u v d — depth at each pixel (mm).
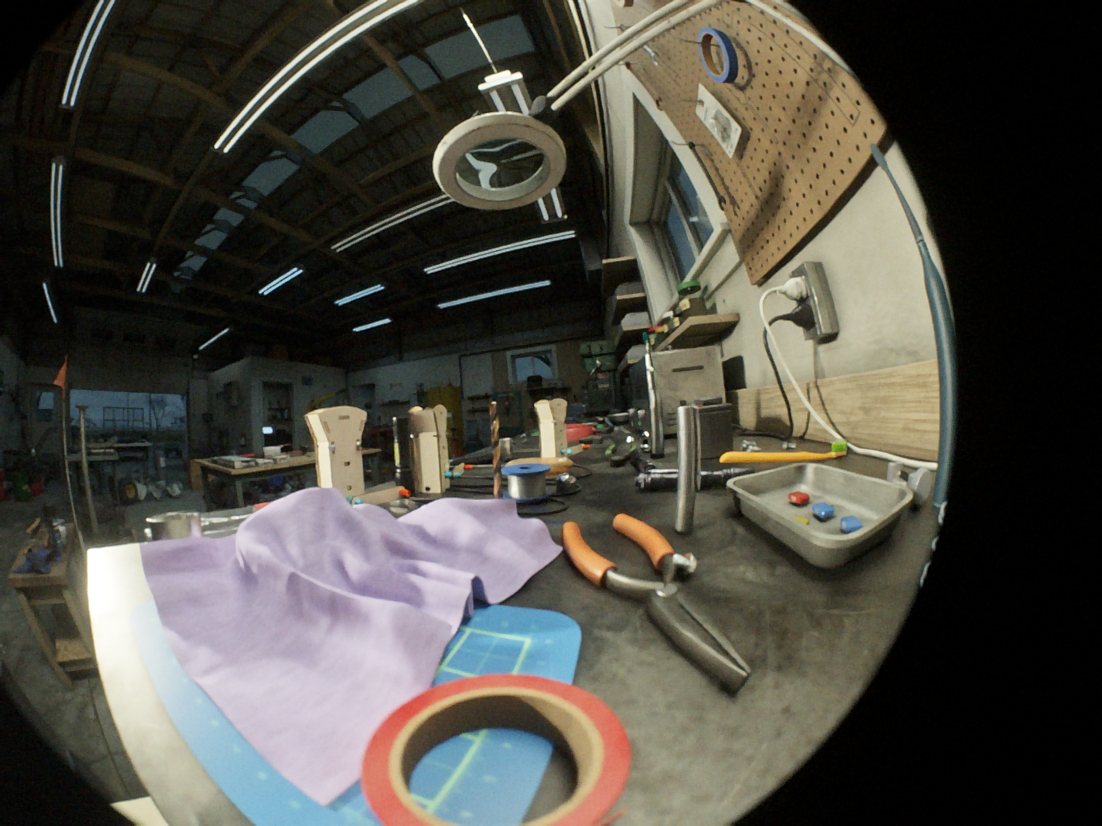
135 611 70
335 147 3700
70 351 3619
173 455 8303
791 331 267
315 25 1374
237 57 1387
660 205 1046
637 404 708
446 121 3277
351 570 122
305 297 7649
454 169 326
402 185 4444
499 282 6601
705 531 134
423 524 190
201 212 3334
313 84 2232
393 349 8181
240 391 6277
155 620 71
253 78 1826
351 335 8707
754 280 339
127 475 4036
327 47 999
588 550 139
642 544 141
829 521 58
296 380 7186
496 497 214
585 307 5814
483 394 6684
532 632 93
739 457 209
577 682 62
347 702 59
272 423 9540
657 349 883
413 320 7651
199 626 77
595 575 119
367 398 12078
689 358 512
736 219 334
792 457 161
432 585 114
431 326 7589
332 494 175
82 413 550
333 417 268
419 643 81
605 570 116
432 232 4254
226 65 1386
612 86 649
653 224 1203
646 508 206
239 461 1198
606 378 2939
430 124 3343
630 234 1337
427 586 114
